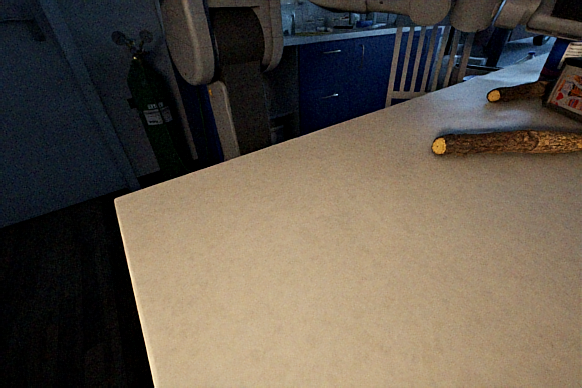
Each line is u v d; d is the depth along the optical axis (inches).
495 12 18.19
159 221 7.75
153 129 58.25
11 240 56.22
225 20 20.32
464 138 10.24
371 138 12.19
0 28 46.58
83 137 60.76
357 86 71.70
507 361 4.50
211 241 7.02
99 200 67.43
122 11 52.98
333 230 7.25
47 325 40.59
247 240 7.02
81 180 64.32
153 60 59.77
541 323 5.02
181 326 5.15
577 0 16.14
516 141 10.10
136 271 6.27
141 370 35.15
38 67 51.49
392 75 60.53
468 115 14.33
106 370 35.26
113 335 39.07
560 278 5.81
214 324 5.17
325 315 5.26
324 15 80.76
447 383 4.26
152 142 60.44
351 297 5.57
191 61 20.09
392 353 4.65
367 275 6.01
